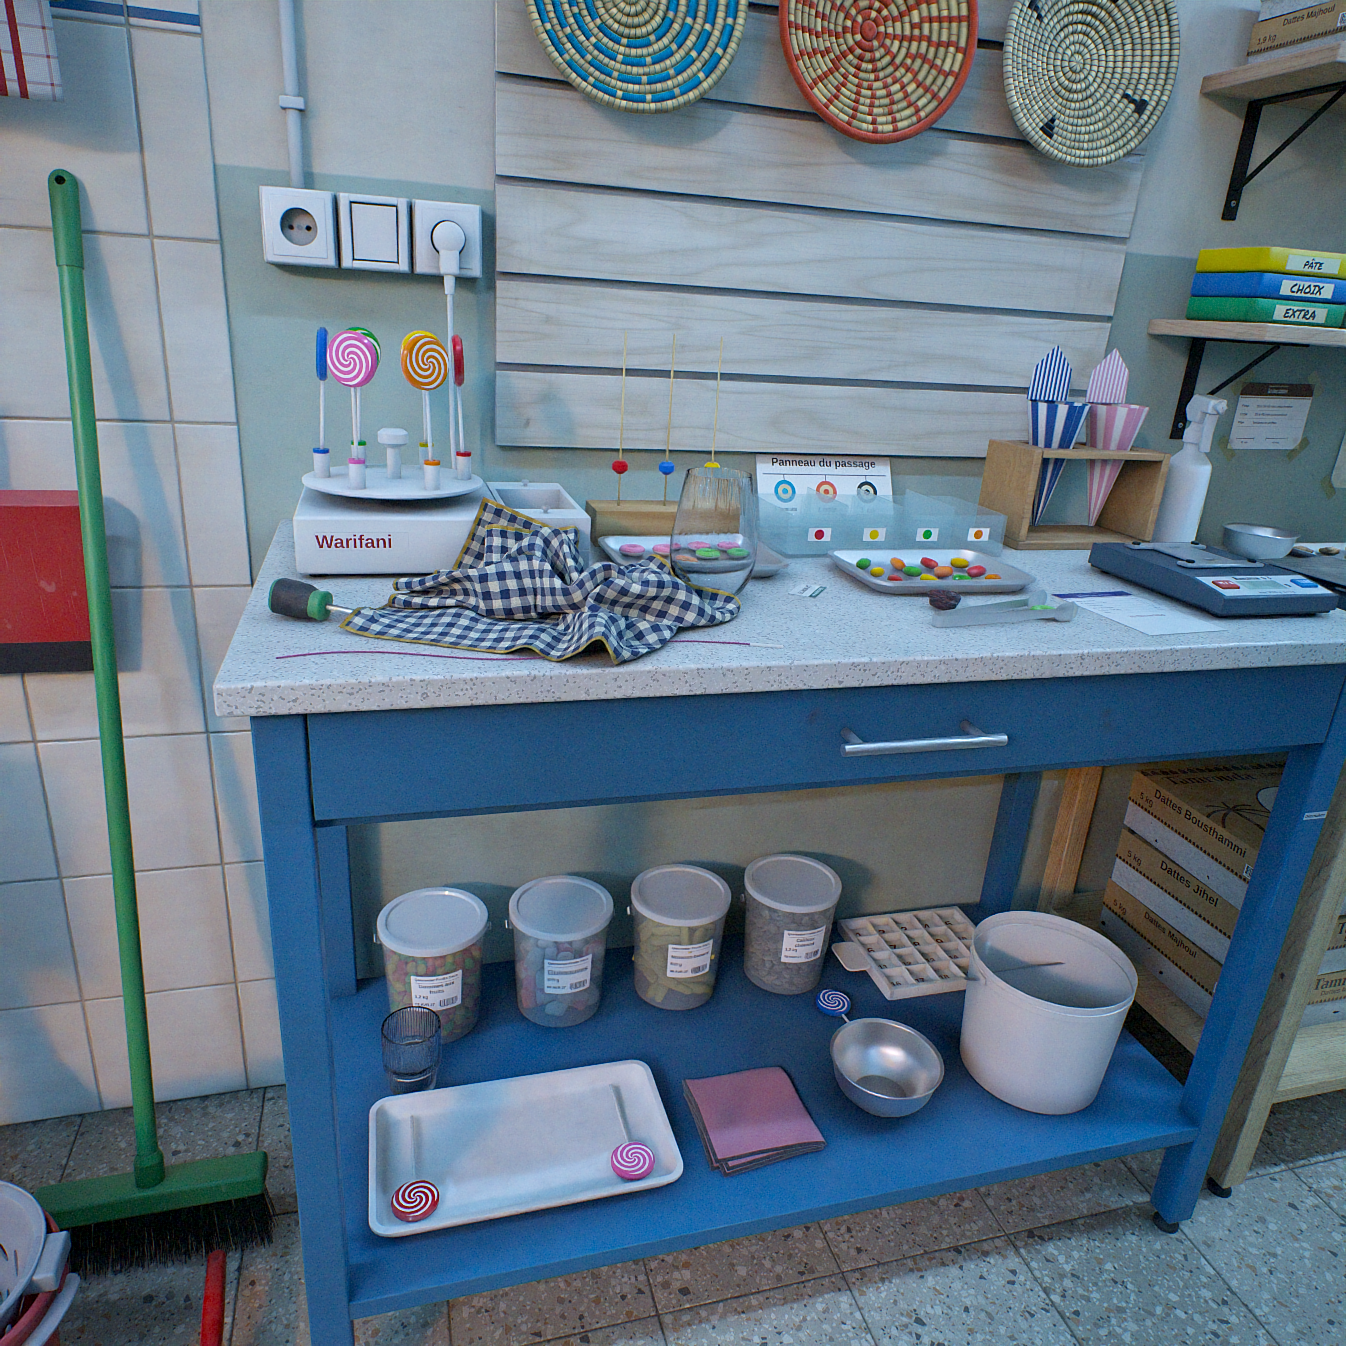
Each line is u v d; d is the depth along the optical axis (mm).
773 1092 1304
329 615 889
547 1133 1226
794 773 921
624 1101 1283
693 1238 1113
